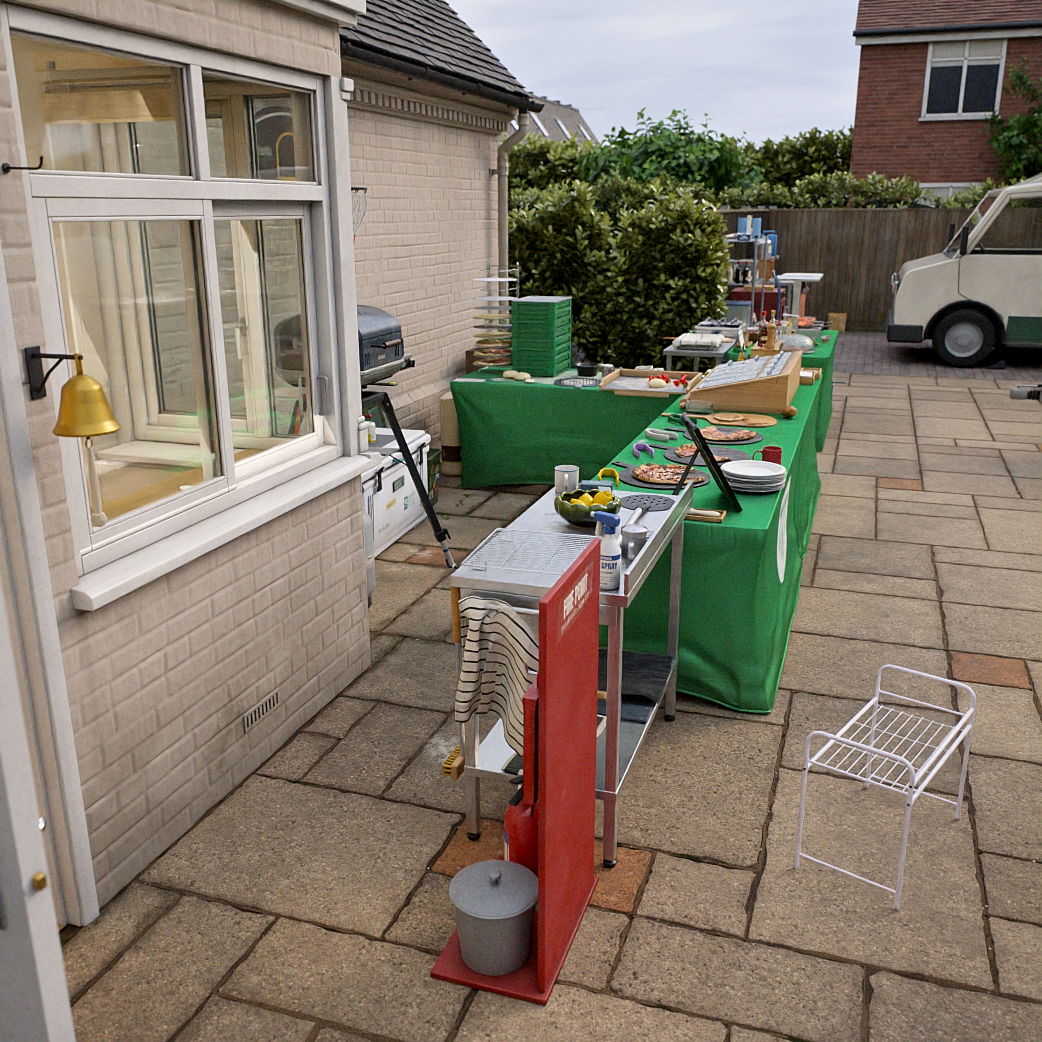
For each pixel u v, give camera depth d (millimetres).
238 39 2984
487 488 6886
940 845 3023
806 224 15391
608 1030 2345
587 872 2758
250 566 3296
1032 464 7502
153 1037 2329
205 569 3066
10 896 1281
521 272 10059
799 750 3554
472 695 2772
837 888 2833
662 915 2726
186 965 2550
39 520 2401
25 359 2340
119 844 2806
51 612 2465
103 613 2660
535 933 2631
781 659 4081
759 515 3703
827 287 15546
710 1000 2434
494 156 8198
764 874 2893
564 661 2322
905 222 14950
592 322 9904
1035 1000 2436
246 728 3348
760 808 3210
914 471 7308
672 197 9776
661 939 2637
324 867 2928
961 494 6721
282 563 3479
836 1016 2385
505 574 2795
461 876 2545
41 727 2524
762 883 2854
